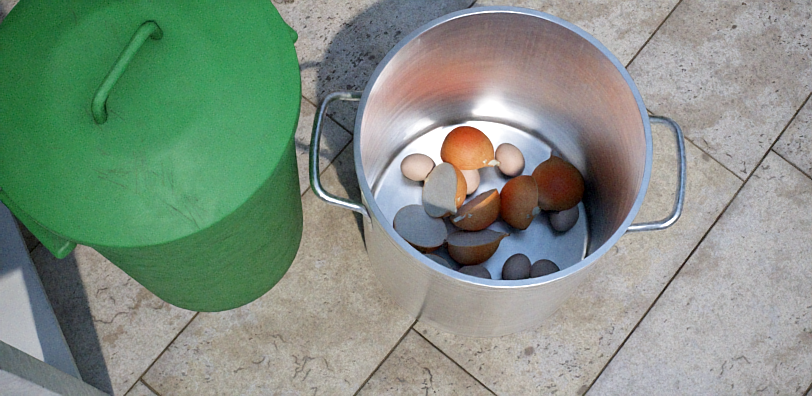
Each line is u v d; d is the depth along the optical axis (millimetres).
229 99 1195
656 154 1813
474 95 1720
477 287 1352
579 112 1623
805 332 1730
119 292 1731
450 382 1699
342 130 1816
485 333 1675
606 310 1735
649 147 1392
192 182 1177
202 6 1229
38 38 1216
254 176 1195
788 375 1709
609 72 1451
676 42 1873
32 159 1181
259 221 1363
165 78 1191
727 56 1868
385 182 1785
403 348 1713
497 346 1716
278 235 1512
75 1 1230
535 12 1444
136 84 1187
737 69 1861
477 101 1745
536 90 1658
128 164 1168
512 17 1458
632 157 1469
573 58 1502
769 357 1717
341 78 1843
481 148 1739
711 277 1754
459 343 1716
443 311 1571
